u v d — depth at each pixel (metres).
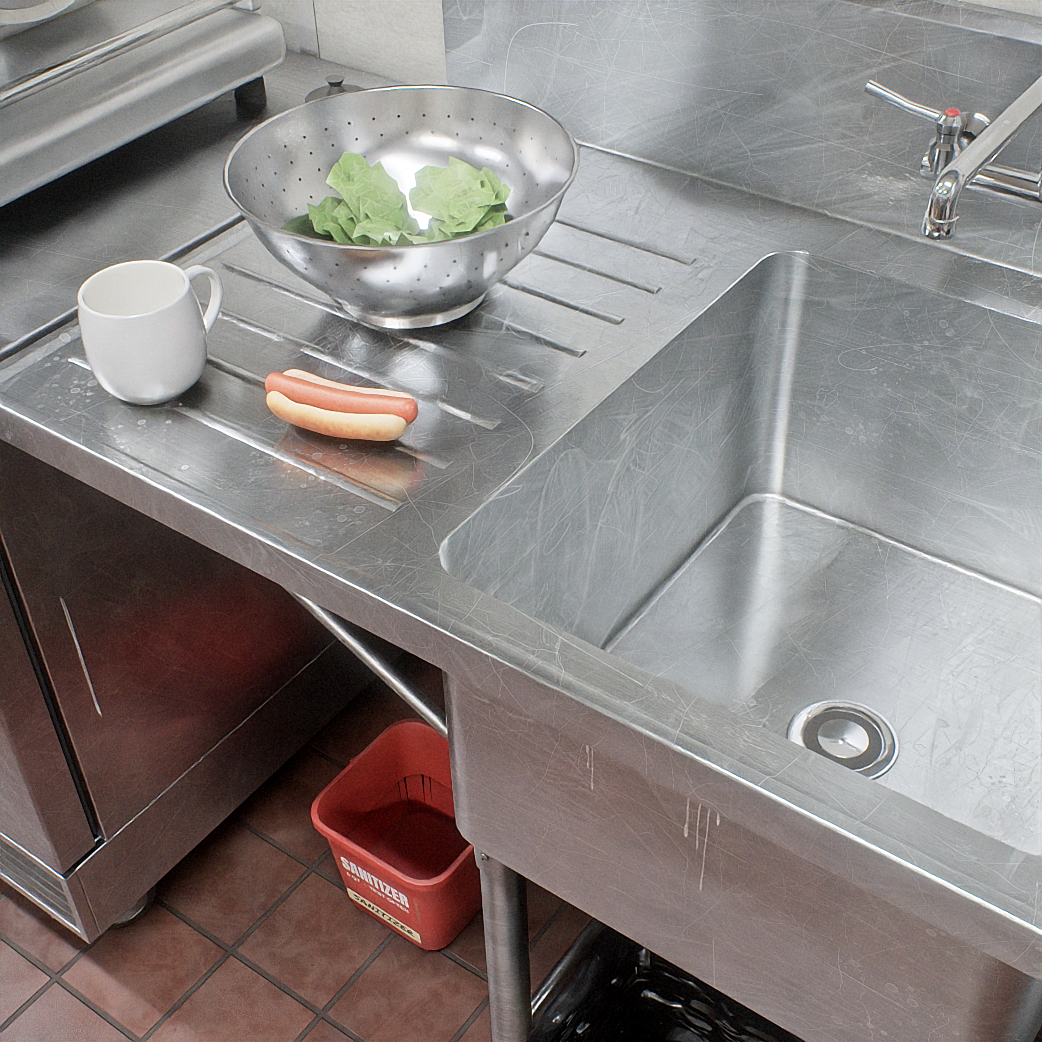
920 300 1.310
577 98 1.514
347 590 1.017
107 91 1.477
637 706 0.922
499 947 1.344
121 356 1.145
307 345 1.253
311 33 1.732
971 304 1.281
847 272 1.341
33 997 1.784
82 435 1.154
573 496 1.203
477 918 1.853
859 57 1.299
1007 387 1.306
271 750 1.853
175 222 1.435
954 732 1.288
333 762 2.059
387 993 1.774
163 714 1.641
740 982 1.077
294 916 1.863
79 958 1.824
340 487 1.103
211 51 1.559
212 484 1.110
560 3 1.461
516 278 1.333
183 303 1.150
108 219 1.444
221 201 1.466
